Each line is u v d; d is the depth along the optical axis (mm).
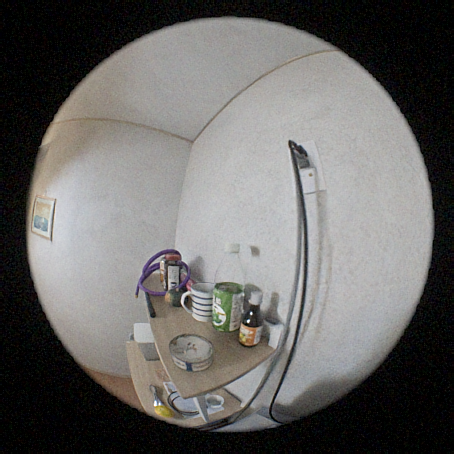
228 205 405
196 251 548
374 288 83
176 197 876
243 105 428
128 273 619
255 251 295
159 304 299
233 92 479
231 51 187
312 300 168
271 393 113
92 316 338
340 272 142
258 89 354
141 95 379
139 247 690
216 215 454
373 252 100
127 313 549
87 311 320
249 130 371
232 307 214
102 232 526
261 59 222
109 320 432
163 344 147
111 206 573
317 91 154
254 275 285
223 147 496
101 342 287
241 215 351
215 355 147
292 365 136
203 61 248
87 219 450
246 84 412
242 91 454
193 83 398
